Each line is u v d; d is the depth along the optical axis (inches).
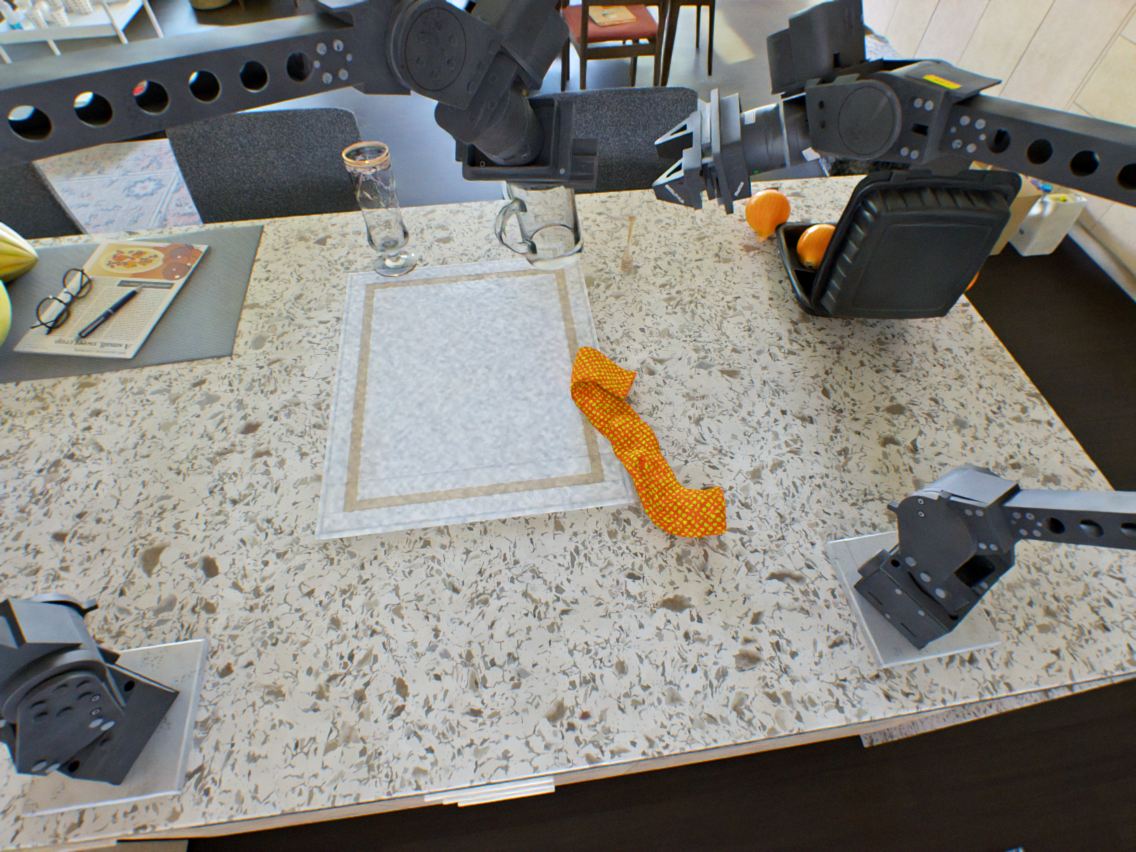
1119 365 82.33
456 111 17.24
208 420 31.77
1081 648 24.90
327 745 22.58
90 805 20.82
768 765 52.87
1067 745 53.75
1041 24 97.73
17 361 34.16
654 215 43.10
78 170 109.70
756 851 49.04
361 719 23.15
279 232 41.62
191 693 23.11
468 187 106.82
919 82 15.58
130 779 21.31
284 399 32.67
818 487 29.60
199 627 25.20
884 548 27.06
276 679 23.99
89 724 19.01
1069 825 50.00
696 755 41.14
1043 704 55.88
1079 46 91.77
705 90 130.28
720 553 27.46
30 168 44.44
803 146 19.95
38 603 18.14
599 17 108.41
